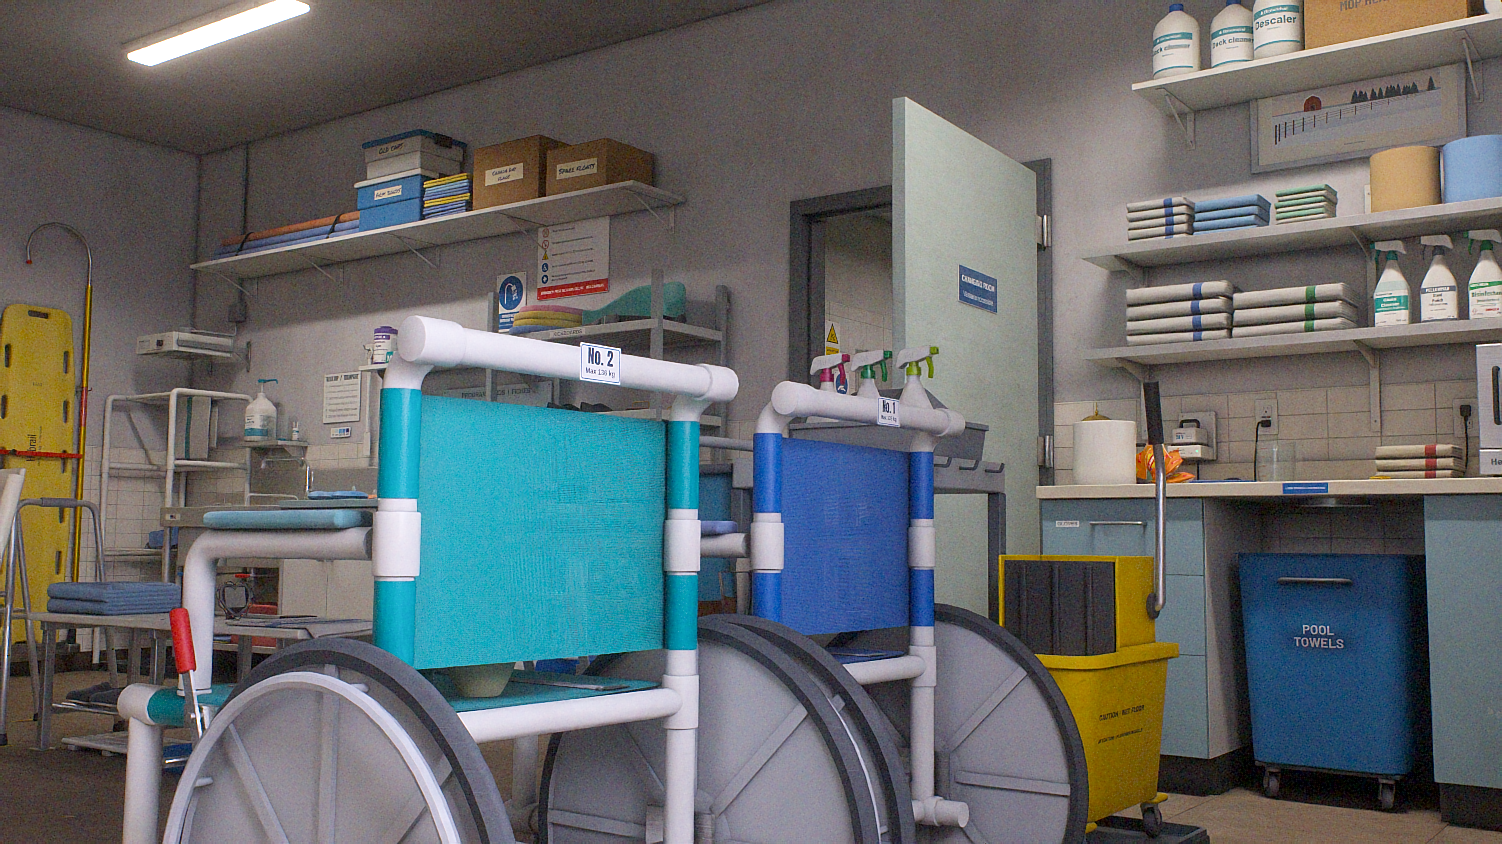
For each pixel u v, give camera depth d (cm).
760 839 184.1
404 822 137.6
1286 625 393.2
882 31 551.5
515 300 662.0
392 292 716.5
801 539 218.9
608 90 637.1
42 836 335.4
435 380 692.0
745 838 185.6
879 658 240.1
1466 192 400.6
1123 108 489.6
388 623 149.0
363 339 727.5
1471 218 405.9
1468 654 359.6
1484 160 398.5
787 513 217.1
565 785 206.9
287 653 151.2
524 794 232.7
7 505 289.3
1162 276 476.7
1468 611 360.3
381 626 149.2
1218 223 441.6
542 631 169.6
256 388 779.4
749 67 589.6
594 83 642.6
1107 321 487.1
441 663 157.9
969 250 449.1
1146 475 434.8
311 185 763.5
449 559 159.9
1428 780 416.8
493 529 164.9
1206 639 400.4
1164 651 271.5
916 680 243.6
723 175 593.6
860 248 824.2
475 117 689.0
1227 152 466.8
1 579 716.3
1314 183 449.5
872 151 550.0
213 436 775.1
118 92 713.9
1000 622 282.9
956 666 247.6
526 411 169.3
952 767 246.1
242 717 157.1
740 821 186.4
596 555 177.8
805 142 569.5
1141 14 488.4
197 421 777.9
